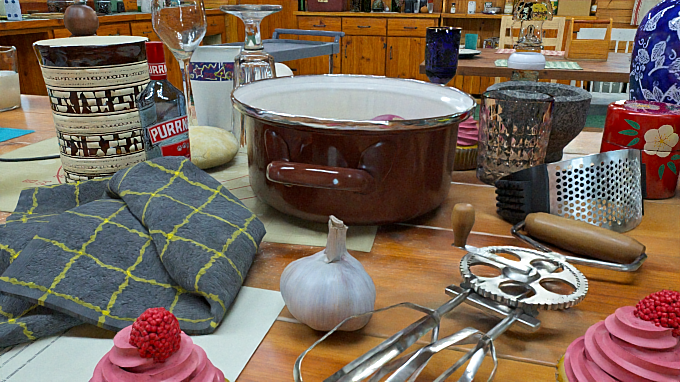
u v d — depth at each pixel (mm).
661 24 603
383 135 418
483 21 5594
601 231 410
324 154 425
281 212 475
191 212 385
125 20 4560
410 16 5277
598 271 401
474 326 334
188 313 332
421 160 442
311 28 5595
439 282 384
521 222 447
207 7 6150
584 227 417
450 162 481
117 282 342
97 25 877
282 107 582
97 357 302
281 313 346
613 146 547
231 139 637
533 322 302
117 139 487
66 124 479
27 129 797
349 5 5902
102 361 219
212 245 360
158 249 357
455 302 318
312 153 428
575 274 347
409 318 341
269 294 366
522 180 465
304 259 326
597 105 3284
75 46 447
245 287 375
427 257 420
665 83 608
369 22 5416
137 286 345
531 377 290
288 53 2529
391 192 440
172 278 358
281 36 6224
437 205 483
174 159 426
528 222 446
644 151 526
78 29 858
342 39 5548
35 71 3962
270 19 6190
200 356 231
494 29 5592
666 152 521
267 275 392
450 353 309
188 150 463
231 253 364
